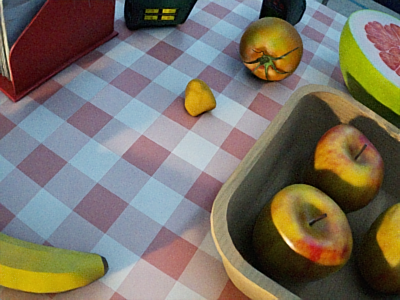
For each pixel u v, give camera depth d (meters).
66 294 0.238
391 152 0.327
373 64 0.340
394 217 0.260
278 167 0.337
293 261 0.232
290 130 0.327
